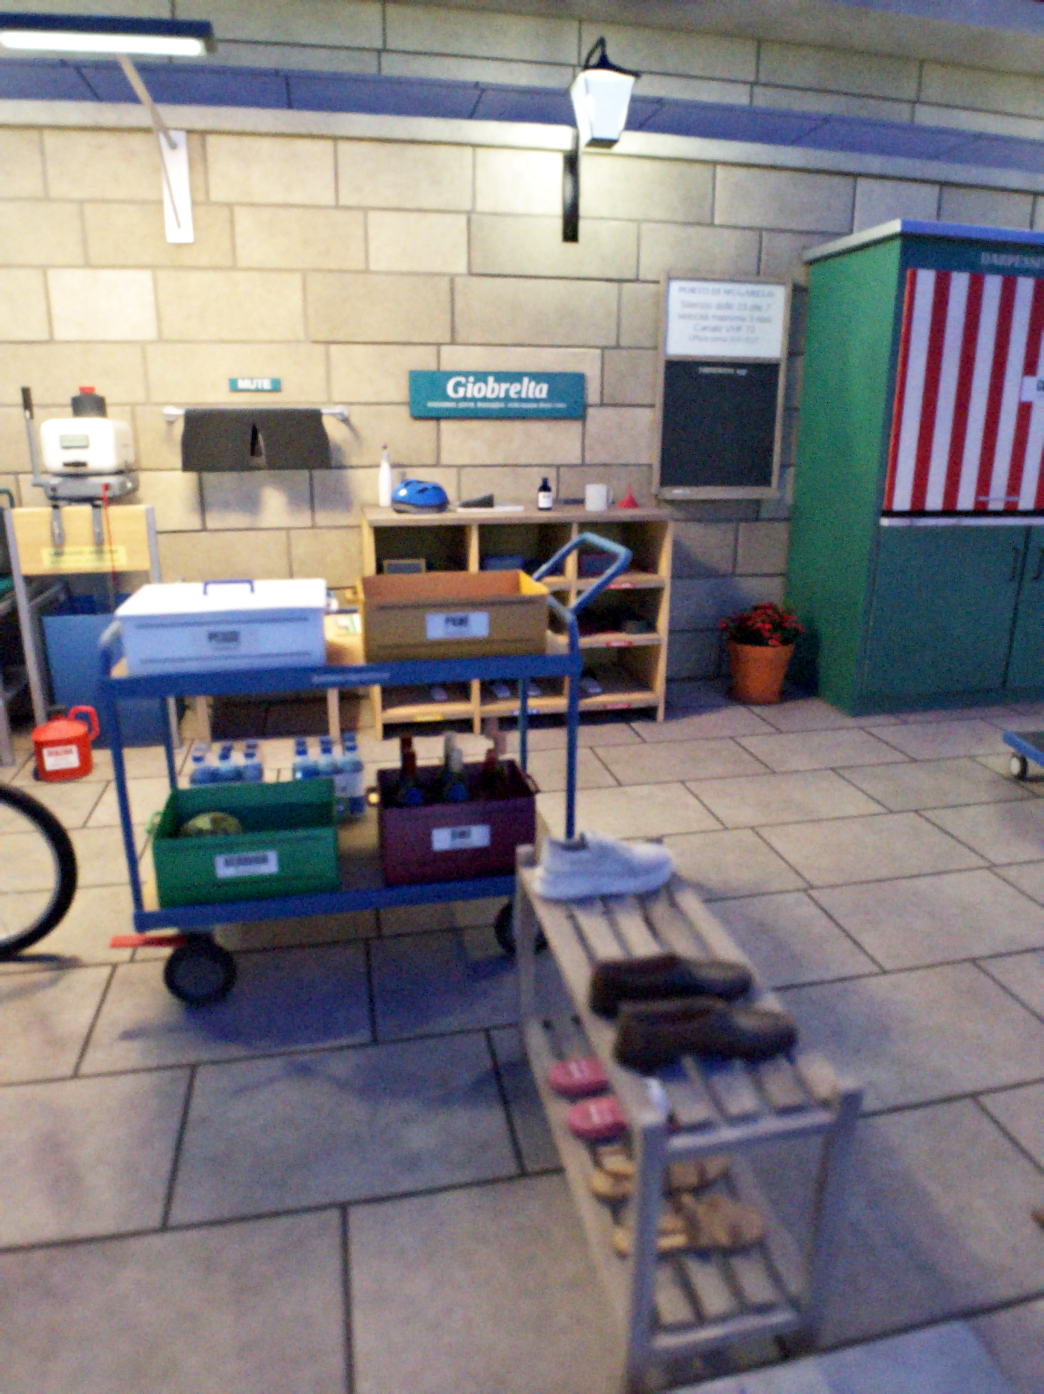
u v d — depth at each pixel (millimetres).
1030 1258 1400
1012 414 3778
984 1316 1306
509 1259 1415
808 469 4298
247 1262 1402
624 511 3761
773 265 4124
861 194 4107
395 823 2023
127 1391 1195
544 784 3306
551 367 4051
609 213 3914
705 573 4504
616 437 4211
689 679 4648
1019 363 3716
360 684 1876
